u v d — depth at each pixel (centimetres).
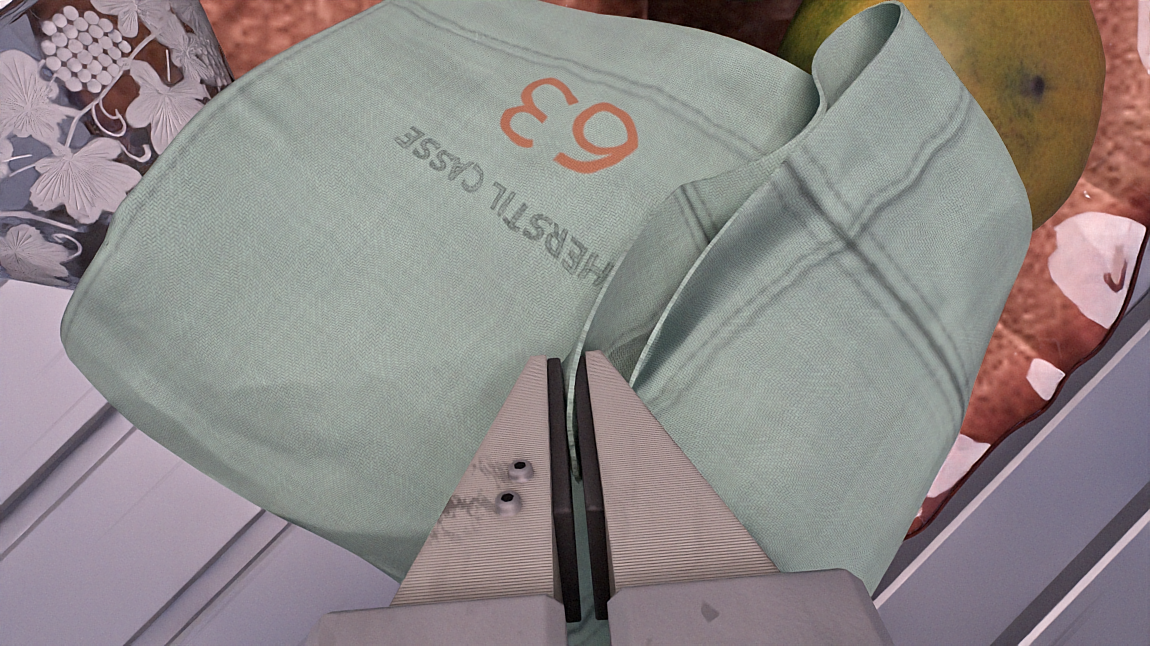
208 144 13.0
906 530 14.7
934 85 13.1
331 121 14.4
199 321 13.4
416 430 14.1
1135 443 25.1
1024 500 24.7
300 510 15.3
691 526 7.4
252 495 15.7
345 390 14.0
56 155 11.8
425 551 7.4
